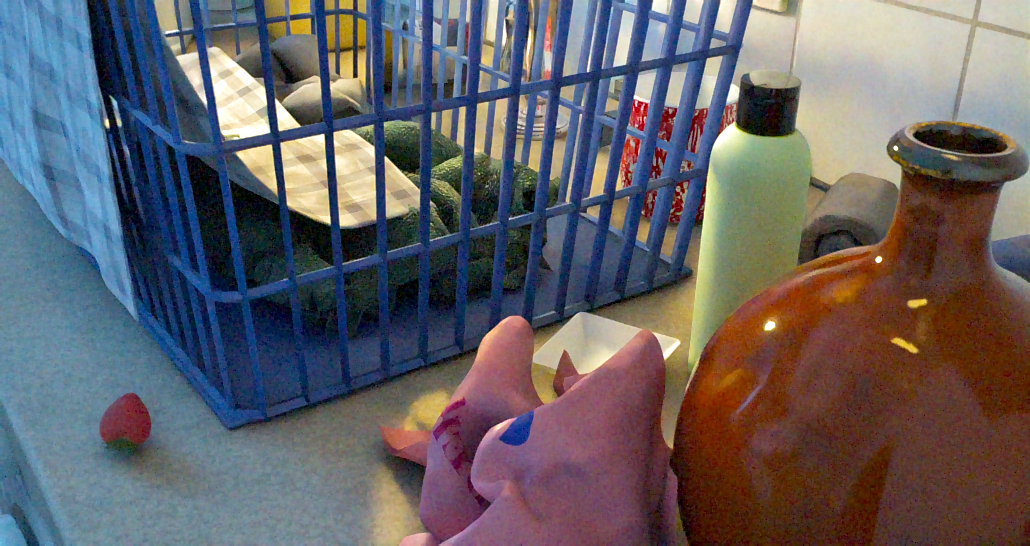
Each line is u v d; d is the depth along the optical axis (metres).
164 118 0.612
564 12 0.556
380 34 0.496
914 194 0.388
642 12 0.588
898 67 0.793
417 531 0.496
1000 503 0.360
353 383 0.593
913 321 0.384
